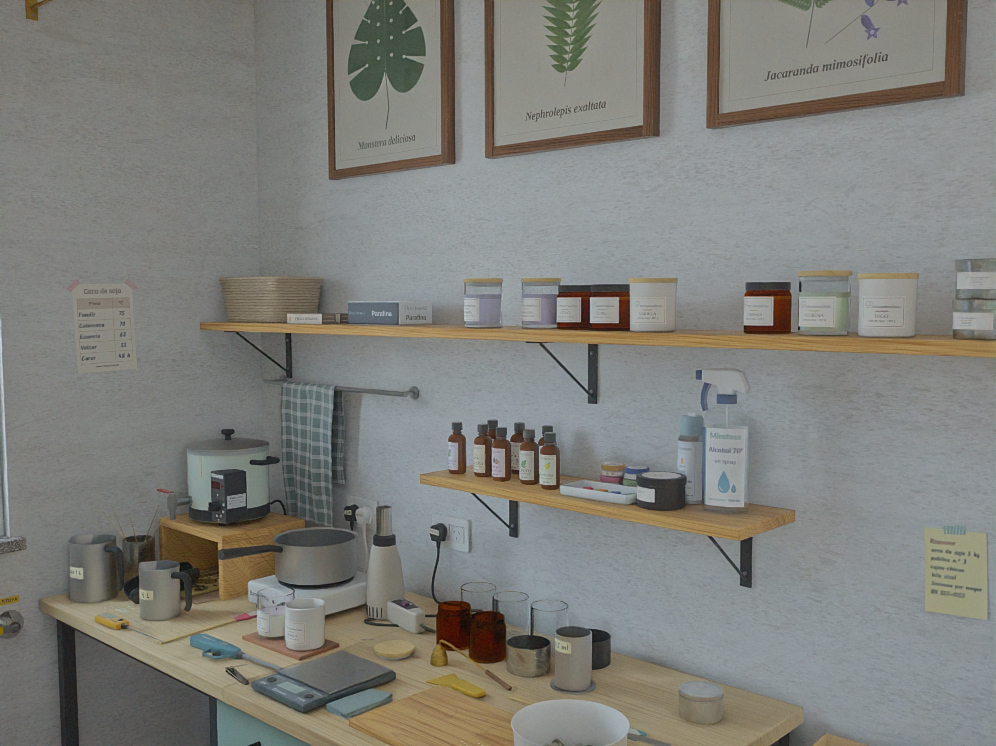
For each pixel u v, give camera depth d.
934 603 1.532
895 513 1.568
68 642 2.306
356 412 2.466
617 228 1.897
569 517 2.021
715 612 1.802
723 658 1.796
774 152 1.670
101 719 2.448
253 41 2.660
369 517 2.432
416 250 2.282
